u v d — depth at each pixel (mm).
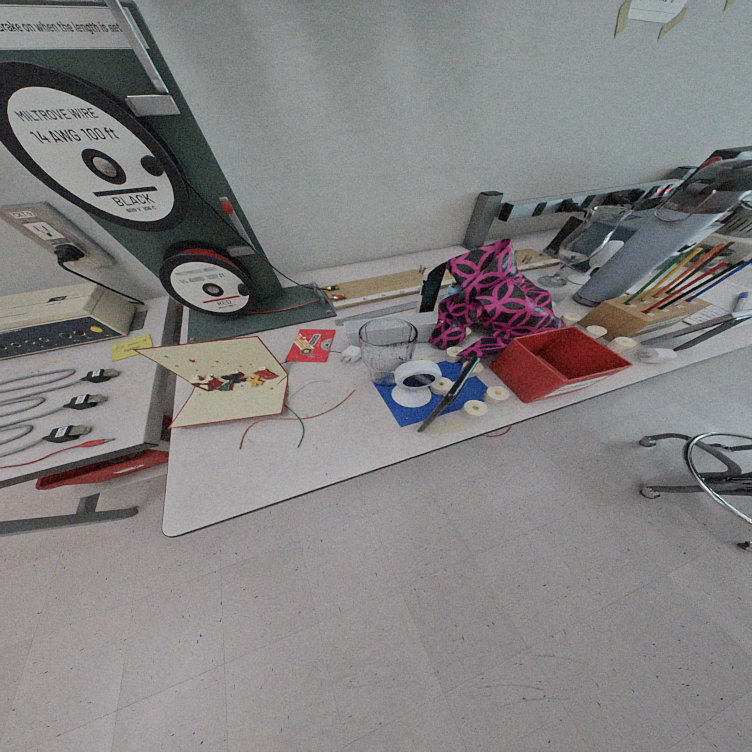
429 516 906
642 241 379
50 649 711
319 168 467
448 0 341
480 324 474
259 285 516
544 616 723
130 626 737
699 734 582
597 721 599
